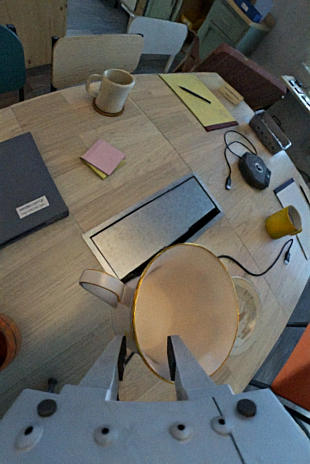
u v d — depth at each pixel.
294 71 1.742
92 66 0.715
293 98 1.887
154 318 0.192
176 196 0.558
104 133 0.541
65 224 0.431
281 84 1.224
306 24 1.534
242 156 0.711
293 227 0.566
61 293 0.385
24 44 1.247
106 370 0.094
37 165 0.423
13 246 0.377
